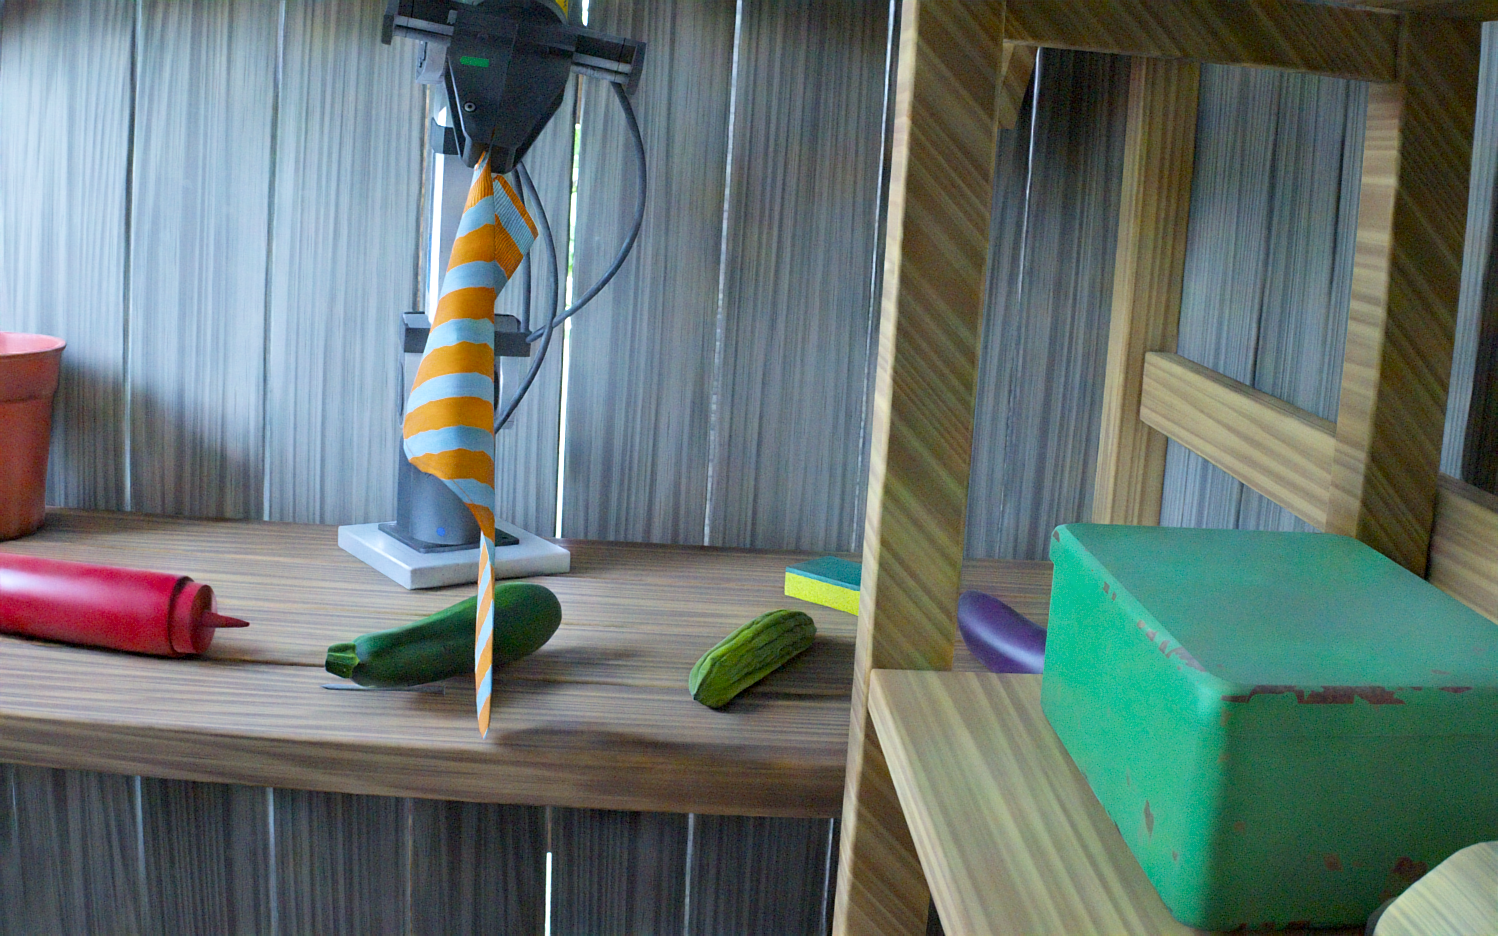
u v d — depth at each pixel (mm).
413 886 1485
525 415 1419
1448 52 787
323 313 1392
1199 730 532
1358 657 559
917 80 772
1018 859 595
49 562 1031
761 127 1391
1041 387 1446
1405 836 534
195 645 1019
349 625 1135
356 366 1401
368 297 1392
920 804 647
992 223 1420
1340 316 1050
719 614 1235
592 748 940
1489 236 842
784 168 1399
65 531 1317
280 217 1375
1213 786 527
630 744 952
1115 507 1417
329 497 1418
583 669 1082
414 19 896
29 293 1369
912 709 758
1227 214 1279
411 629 995
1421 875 537
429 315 1278
